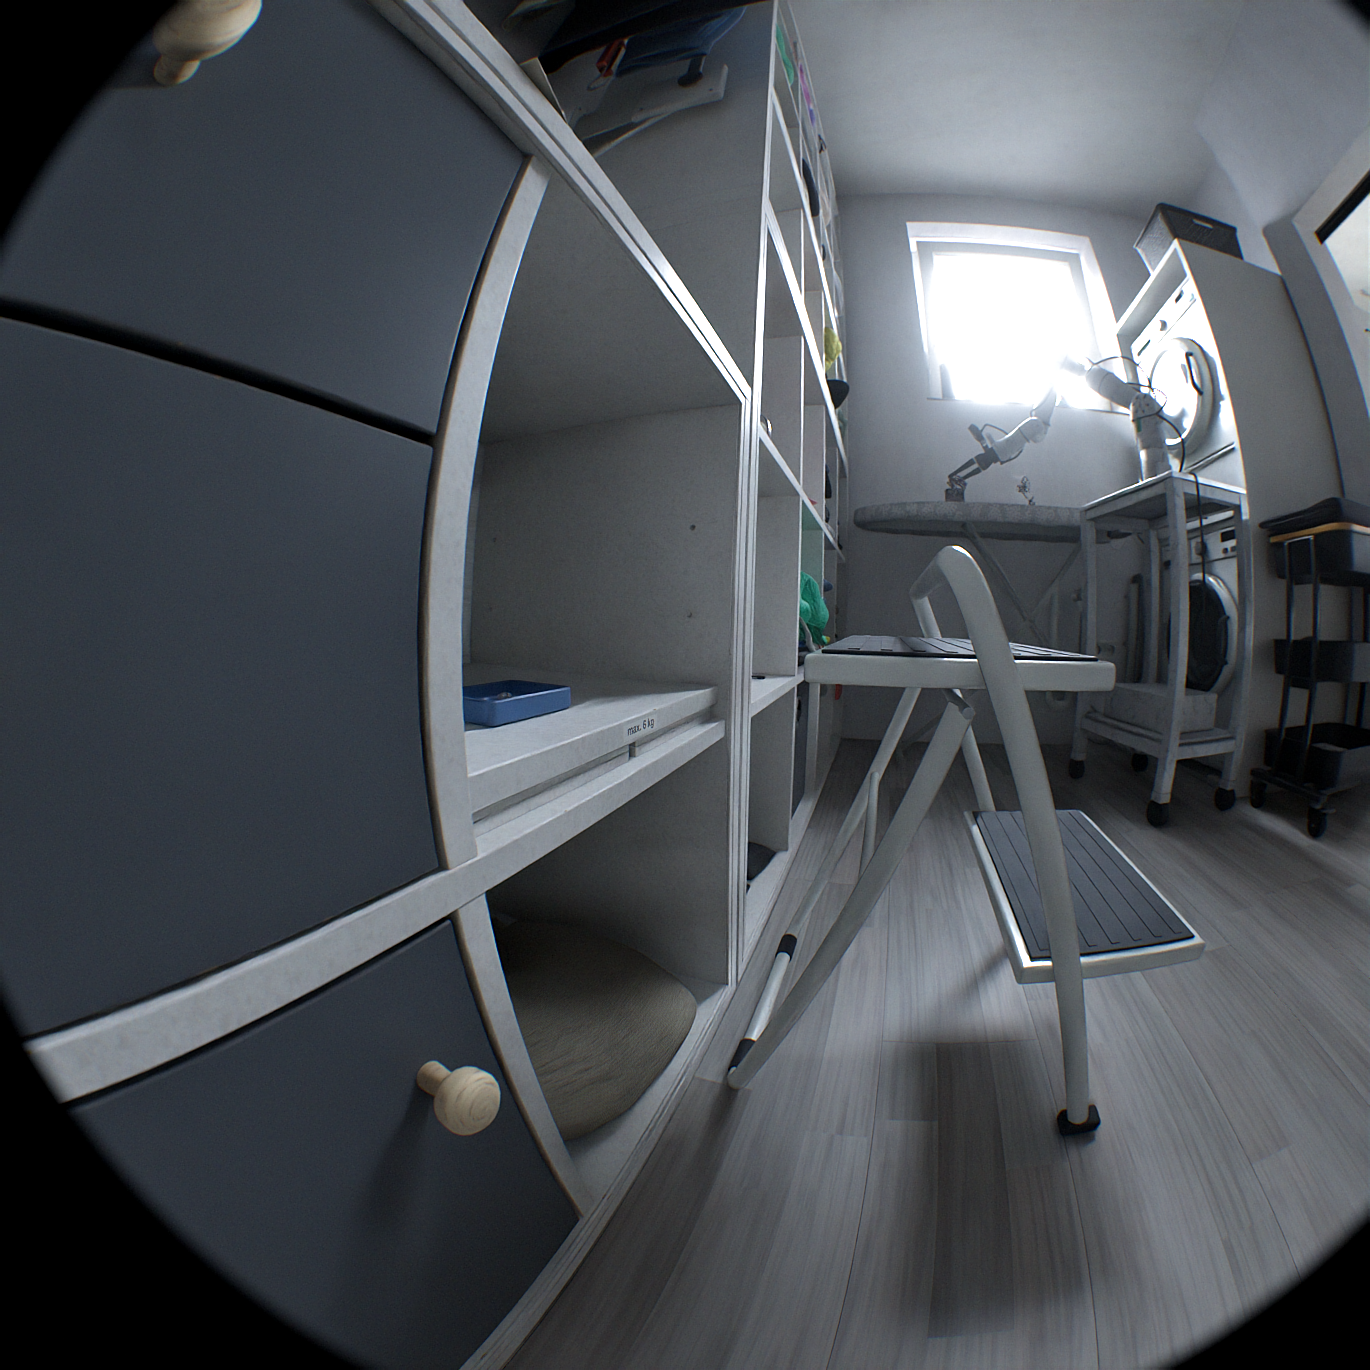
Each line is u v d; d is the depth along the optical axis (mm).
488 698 315
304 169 55
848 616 1982
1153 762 1371
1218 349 908
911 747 1816
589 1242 133
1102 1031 348
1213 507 964
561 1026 304
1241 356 882
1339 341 602
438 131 94
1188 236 924
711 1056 395
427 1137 89
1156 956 239
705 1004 449
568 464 535
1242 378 889
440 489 149
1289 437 846
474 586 571
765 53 522
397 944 120
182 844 52
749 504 524
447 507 154
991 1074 333
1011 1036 386
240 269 53
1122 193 1413
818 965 313
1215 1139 122
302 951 78
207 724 67
